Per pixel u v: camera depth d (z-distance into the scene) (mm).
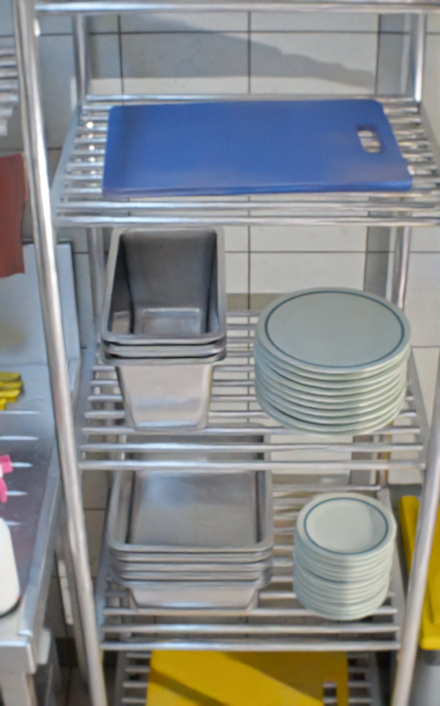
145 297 1922
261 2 1299
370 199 1958
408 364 1902
